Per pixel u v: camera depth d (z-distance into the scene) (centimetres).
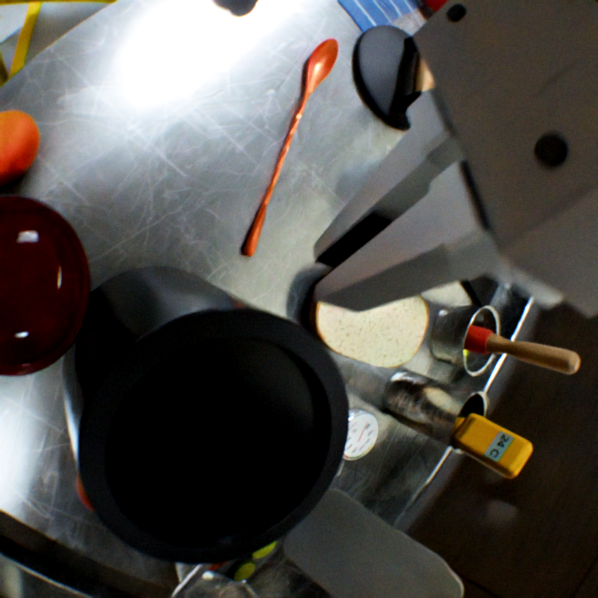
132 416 17.4
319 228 40.1
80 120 26.3
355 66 39.4
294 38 35.1
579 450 38.1
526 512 37.6
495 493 42.2
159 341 16.8
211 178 33.4
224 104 32.7
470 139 6.9
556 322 52.8
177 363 18.3
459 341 47.5
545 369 49.3
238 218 35.3
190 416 19.0
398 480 50.3
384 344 43.2
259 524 22.2
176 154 31.3
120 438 17.1
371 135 42.0
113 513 16.2
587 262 5.8
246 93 33.6
